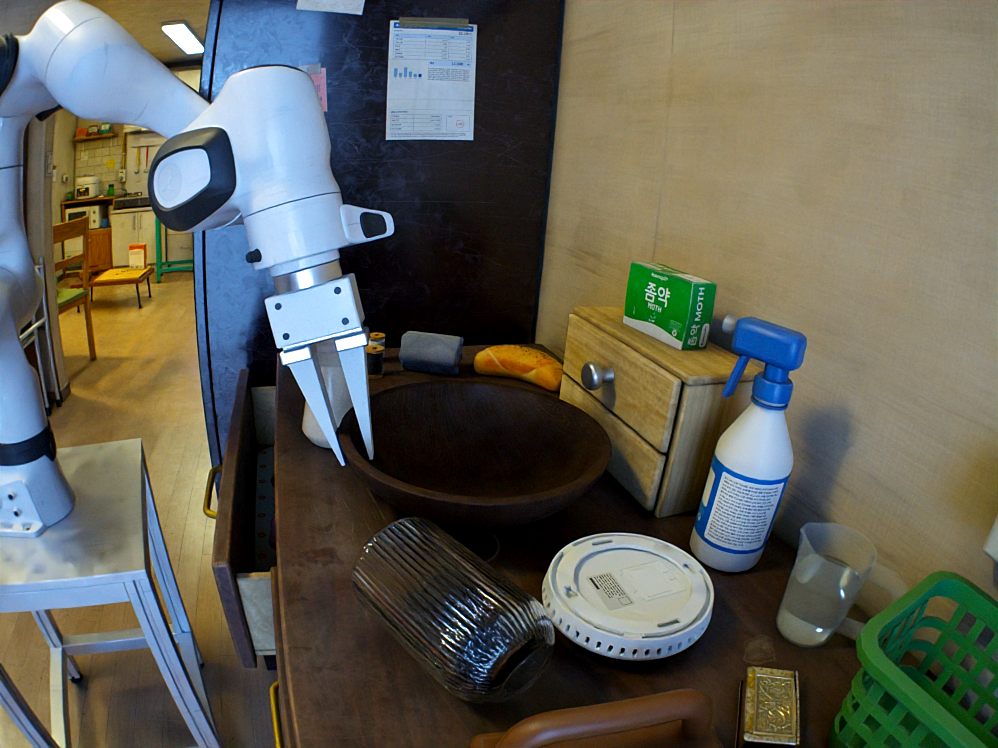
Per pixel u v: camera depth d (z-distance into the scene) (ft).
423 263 3.226
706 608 1.233
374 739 0.941
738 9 1.671
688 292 1.789
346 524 1.634
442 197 3.127
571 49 2.916
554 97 3.172
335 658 1.139
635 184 2.481
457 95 2.940
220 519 1.649
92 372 8.922
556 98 3.148
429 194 3.098
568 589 1.298
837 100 1.361
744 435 1.436
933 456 1.159
